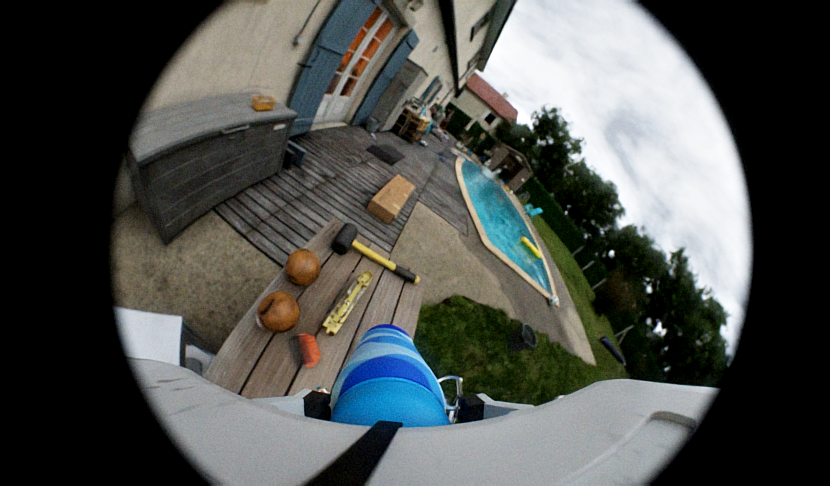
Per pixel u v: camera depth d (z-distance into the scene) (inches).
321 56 49.48
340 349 15.64
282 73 42.89
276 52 33.09
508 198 382.45
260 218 43.81
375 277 23.63
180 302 19.16
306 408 2.48
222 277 29.14
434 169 171.47
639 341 332.74
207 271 26.88
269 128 38.03
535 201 639.84
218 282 27.93
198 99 19.45
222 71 21.64
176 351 8.03
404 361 4.27
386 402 2.67
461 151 399.19
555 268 258.31
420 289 27.12
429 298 67.79
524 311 107.20
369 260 24.70
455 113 513.04
